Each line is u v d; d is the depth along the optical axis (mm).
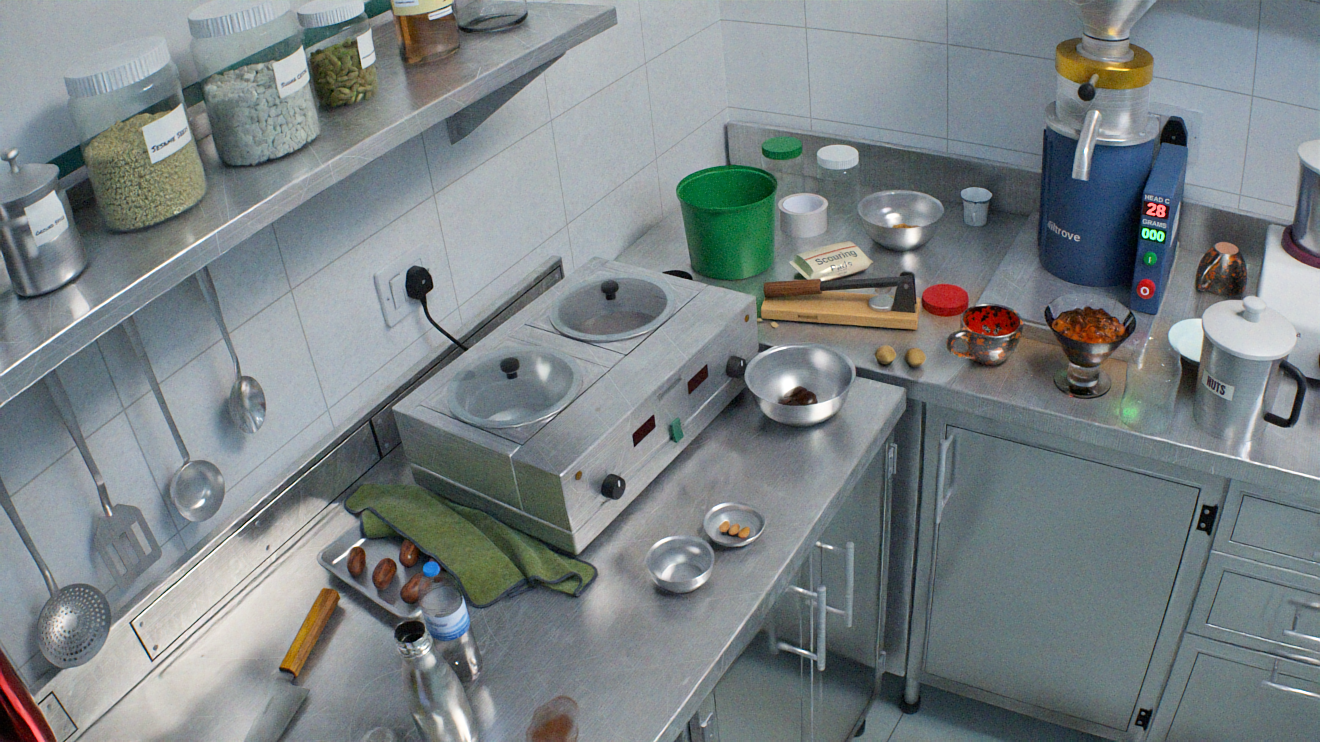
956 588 1874
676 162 2232
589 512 1399
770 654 1449
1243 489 1459
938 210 2005
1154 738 1802
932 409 1703
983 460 1699
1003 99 2014
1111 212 1704
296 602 1385
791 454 1553
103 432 1206
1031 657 1862
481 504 1472
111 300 909
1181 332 1654
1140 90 1610
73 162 1093
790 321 1843
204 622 1358
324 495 1519
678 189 1980
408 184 1588
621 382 1478
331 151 1132
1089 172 1607
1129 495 1579
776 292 1840
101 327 905
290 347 1455
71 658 1162
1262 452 1426
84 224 1064
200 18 1045
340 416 1569
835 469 1516
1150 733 1801
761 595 1332
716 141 2355
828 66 2182
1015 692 1932
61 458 1156
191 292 1287
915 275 1930
